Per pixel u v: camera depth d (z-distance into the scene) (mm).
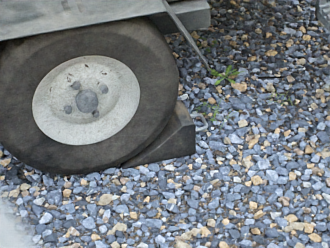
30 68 1811
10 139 1912
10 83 1817
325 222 1921
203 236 1895
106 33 1808
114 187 2032
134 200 1996
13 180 2060
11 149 1937
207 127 2105
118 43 1836
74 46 1810
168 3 2019
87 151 2008
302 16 2638
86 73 1893
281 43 2521
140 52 1867
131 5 1805
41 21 1765
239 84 2342
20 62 1792
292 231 1897
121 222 1941
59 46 1797
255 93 2316
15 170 2088
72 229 1923
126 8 1796
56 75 1884
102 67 1906
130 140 2021
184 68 2418
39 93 1890
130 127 2001
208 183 2032
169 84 1945
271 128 2203
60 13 1788
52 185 2050
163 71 1916
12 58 1788
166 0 1989
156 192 2013
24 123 1902
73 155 2002
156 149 2066
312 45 2508
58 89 1900
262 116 2238
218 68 2420
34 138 1937
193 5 2007
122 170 2083
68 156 1998
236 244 1876
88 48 1826
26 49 1781
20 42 1784
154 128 2015
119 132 2003
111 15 1775
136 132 2012
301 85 2343
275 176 2038
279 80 2369
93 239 1901
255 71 2405
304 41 2523
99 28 1796
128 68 1908
